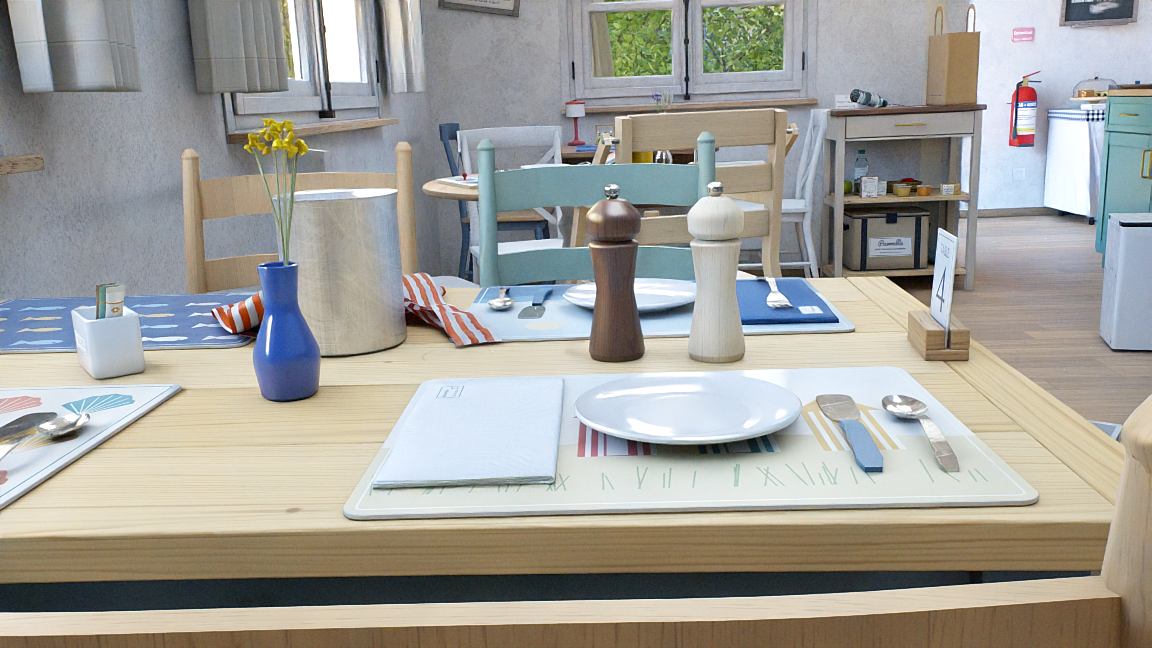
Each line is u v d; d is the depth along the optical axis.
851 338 0.978
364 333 0.981
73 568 0.599
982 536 0.567
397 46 4.122
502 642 0.218
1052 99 7.262
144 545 0.594
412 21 4.131
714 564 0.579
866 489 0.603
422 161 5.012
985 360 0.884
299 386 0.837
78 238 1.896
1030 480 0.619
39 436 0.731
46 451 0.729
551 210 4.851
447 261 5.413
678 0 5.071
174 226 2.287
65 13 1.630
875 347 0.941
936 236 5.254
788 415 0.701
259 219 2.804
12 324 1.173
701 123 2.151
